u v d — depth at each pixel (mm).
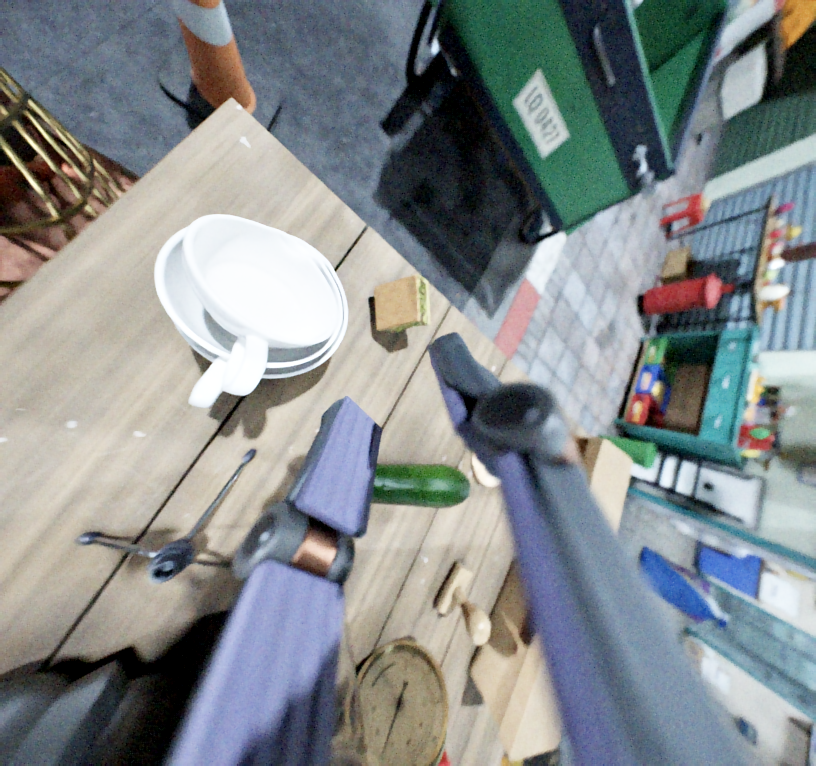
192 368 182
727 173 3435
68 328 151
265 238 144
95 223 155
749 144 3411
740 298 2576
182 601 186
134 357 167
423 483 247
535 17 559
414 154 1093
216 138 183
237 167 190
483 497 356
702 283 2048
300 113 855
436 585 318
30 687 132
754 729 3525
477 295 1336
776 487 1768
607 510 377
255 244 144
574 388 1933
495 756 404
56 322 149
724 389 1855
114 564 167
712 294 2016
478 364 59
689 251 2744
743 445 1665
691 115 728
